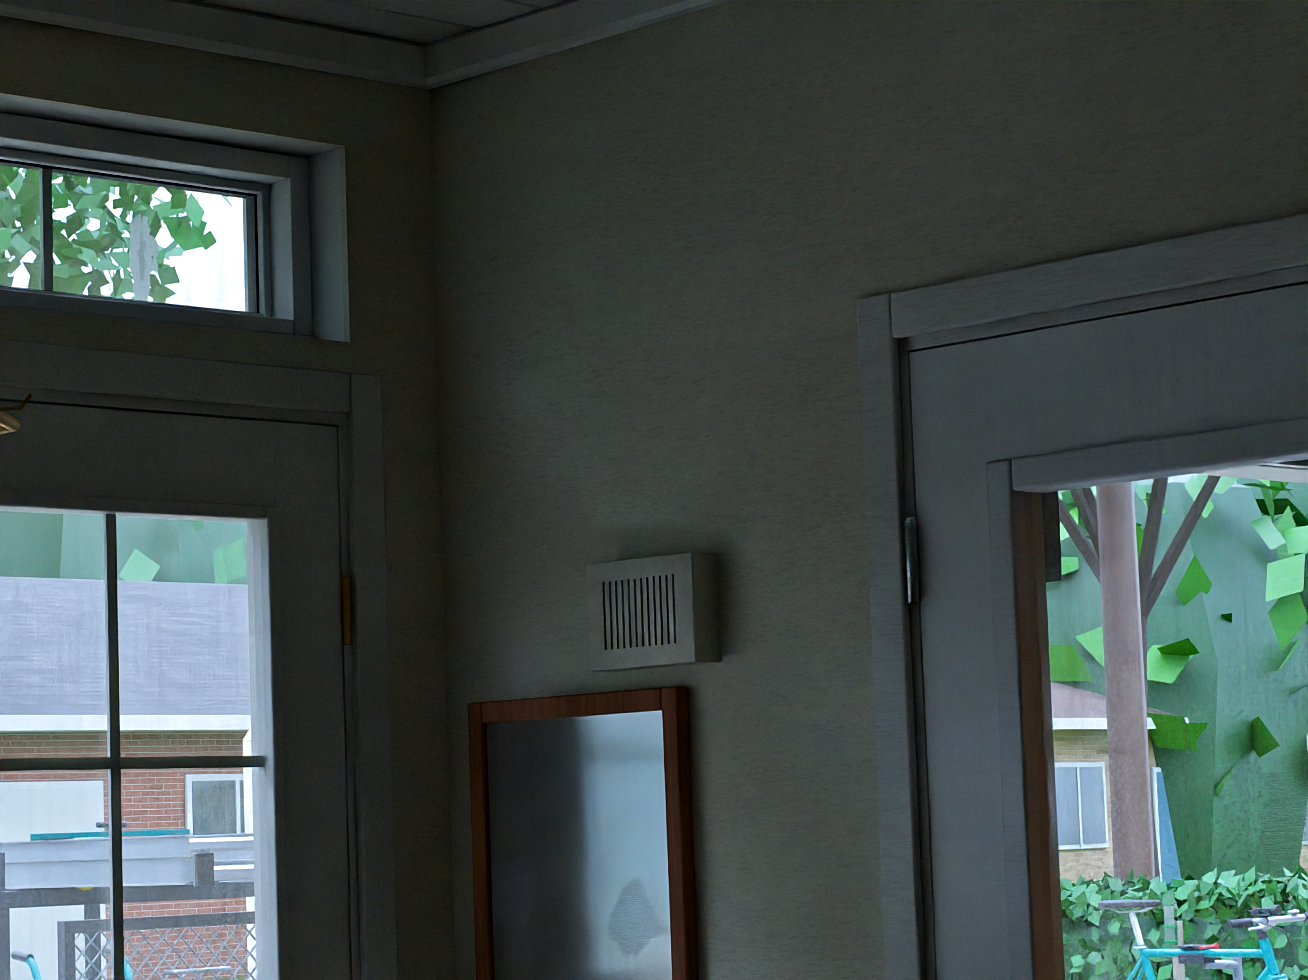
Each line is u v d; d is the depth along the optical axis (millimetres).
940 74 3969
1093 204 3786
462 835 4549
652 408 4311
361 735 4454
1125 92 3760
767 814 4121
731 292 4213
